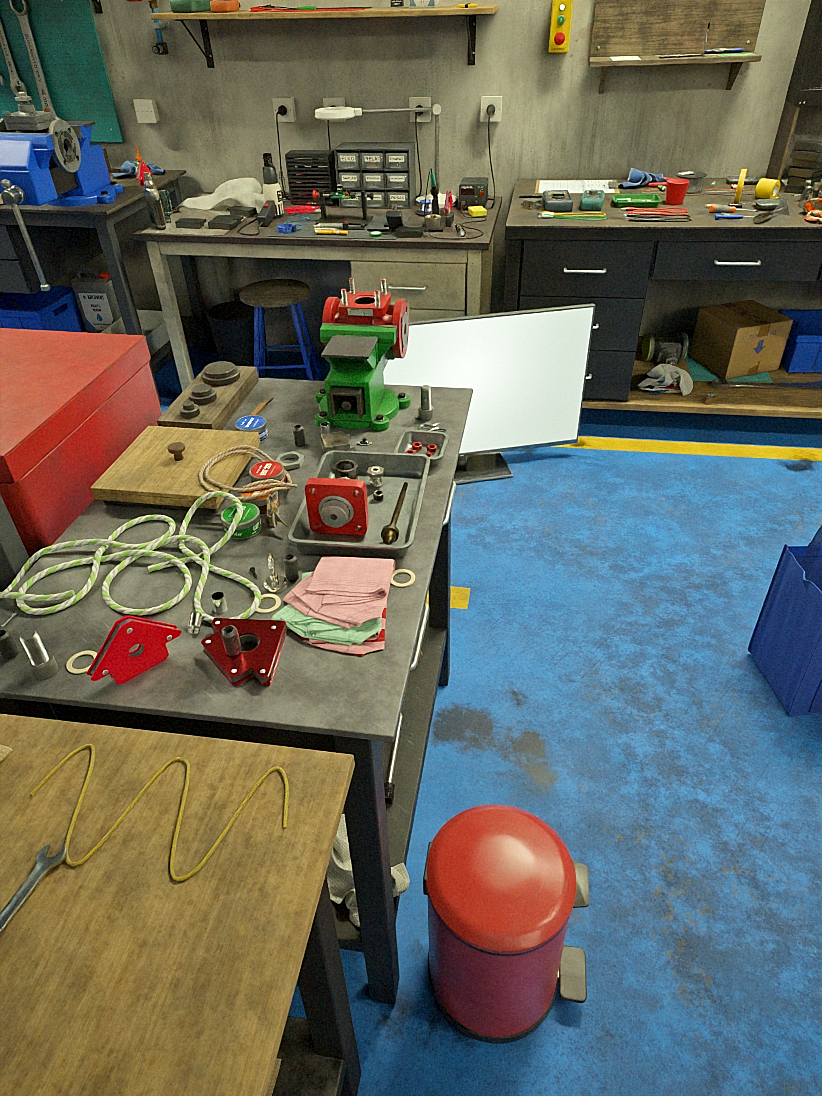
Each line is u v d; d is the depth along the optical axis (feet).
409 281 9.448
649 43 9.355
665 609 7.362
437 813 5.635
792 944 4.851
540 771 5.906
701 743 6.086
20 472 4.001
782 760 5.944
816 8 8.669
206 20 10.032
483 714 6.372
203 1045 2.011
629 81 9.665
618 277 8.812
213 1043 2.014
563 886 3.917
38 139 8.553
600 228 8.488
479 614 7.371
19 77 10.740
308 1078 3.771
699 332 10.513
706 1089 4.254
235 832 2.496
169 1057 1.993
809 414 9.457
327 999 3.397
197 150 11.033
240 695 2.971
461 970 4.026
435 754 6.059
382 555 3.610
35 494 4.134
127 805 2.591
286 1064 3.821
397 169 9.987
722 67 9.434
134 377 5.046
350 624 3.199
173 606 3.408
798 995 4.620
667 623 7.204
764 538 8.232
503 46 9.657
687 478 9.240
